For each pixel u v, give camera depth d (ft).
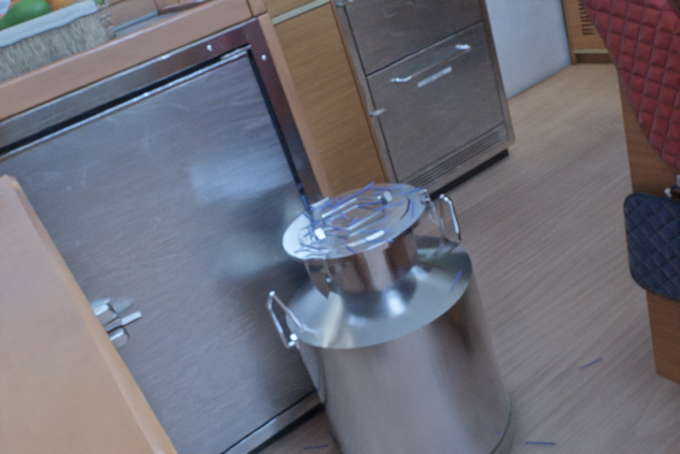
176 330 4.178
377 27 6.685
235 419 4.565
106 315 3.829
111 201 3.780
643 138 3.173
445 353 3.568
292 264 4.516
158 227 3.961
